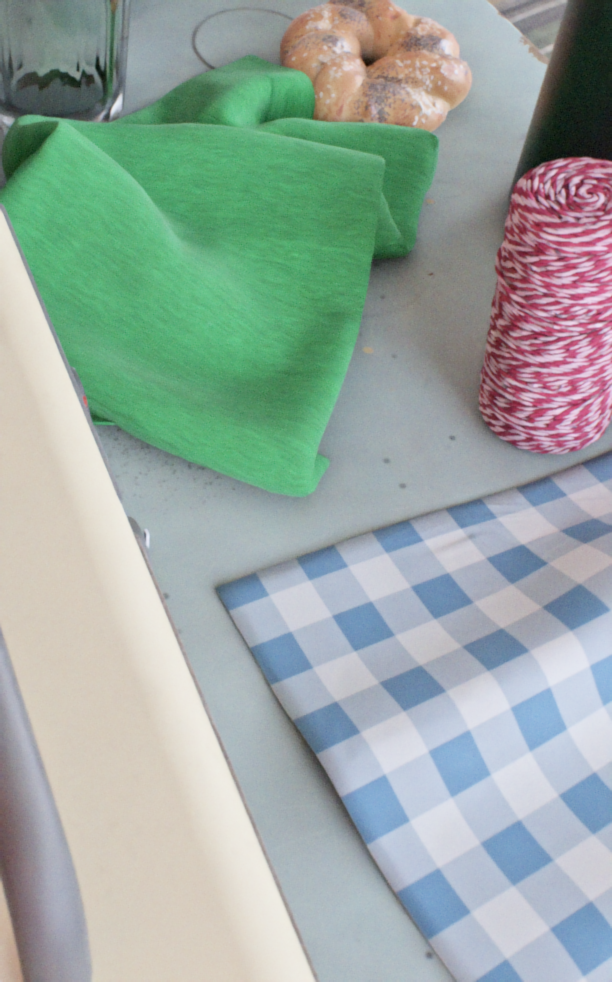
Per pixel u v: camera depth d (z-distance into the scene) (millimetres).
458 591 441
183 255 501
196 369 492
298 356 498
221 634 429
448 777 394
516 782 398
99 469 309
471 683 406
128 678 269
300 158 538
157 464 473
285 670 420
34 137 510
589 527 456
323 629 430
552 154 514
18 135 518
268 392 483
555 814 393
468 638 424
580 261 415
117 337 496
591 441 478
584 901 373
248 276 518
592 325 431
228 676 419
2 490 298
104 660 271
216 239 529
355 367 507
